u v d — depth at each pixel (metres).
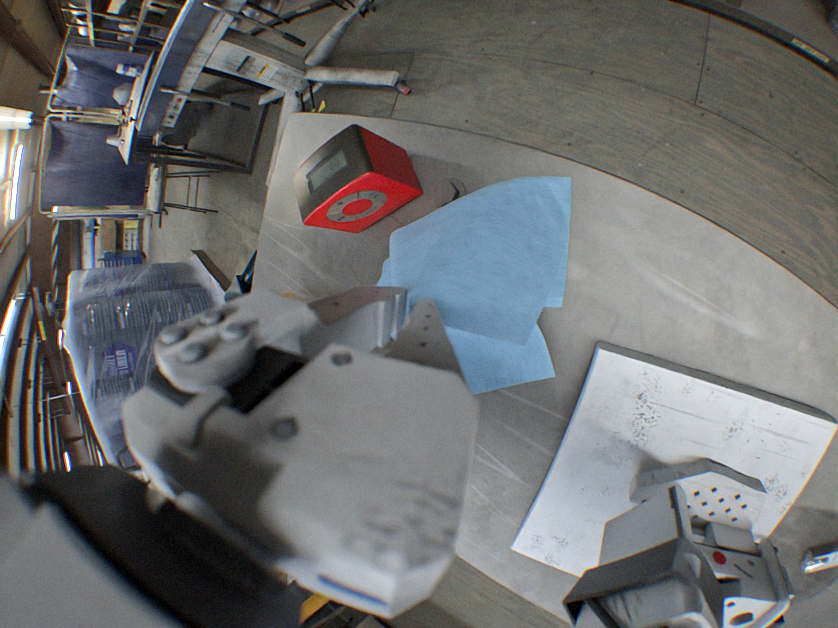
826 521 0.061
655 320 0.148
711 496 0.106
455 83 1.045
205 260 2.480
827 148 0.329
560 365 0.184
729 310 0.121
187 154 2.241
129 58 3.032
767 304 0.105
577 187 0.163
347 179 0.173
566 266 0.172
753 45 0.389
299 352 0.074
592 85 0.775
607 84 0.746
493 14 0.889
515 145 0.179
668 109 0.655
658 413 0.137
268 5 1.459
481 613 1.331
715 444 0.117
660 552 0.076
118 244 4.679
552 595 0.197
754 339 0.112
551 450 0.192
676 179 0.696
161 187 1.878
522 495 0.208
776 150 0.465
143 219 4.976
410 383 0.055
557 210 0.165
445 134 0.205
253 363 0.060
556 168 0.168
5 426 1.581
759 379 0.110
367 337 0.107
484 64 0.964
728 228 0.624
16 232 2.332
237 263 2.192
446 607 1.485
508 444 0.210
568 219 0.166
